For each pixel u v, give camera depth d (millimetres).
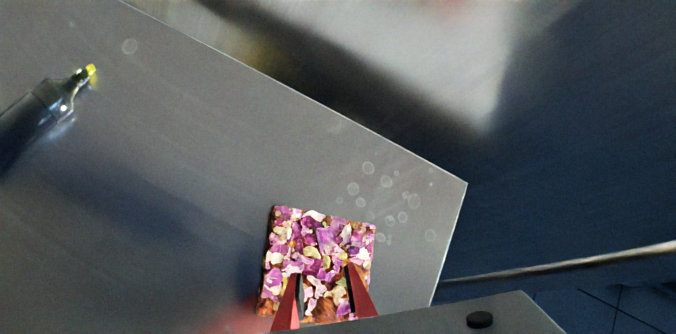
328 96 351
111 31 283
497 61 259
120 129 273
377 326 128
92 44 278
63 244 249
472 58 264
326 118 315
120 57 282
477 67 269
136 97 280
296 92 314
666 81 223
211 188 282
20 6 268
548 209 379
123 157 270
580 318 1385
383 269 304
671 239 348
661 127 252
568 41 228
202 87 294
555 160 318
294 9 281
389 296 302
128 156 271
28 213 247
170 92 287
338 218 296
